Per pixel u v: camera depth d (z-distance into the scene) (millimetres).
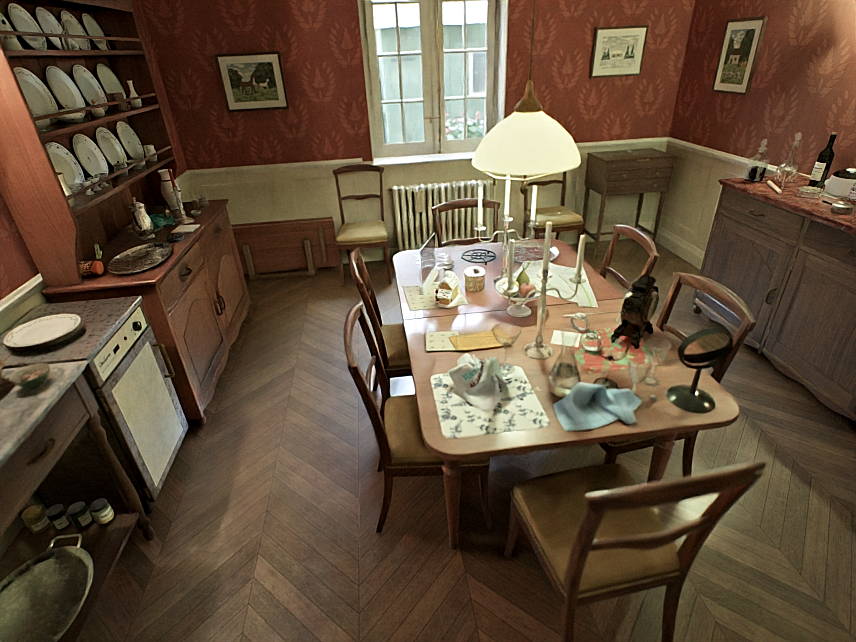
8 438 1351
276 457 2477
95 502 1908
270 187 4293
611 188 4207
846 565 1849
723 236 3183
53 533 1896
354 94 4019
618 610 1740
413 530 2066
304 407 2819
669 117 4439
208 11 3620
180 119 3948
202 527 2126
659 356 1820
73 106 2481
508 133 1731
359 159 4266
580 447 2446
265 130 4068
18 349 1762
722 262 3212
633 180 4199
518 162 1695
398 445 1873
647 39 4093
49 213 2063
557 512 1570
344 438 2578
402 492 2246
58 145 2368
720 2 3722
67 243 2133
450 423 1543
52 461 1509
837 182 2671
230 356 3336
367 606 1792
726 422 1506
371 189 4420
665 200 4670
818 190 2739
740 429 2508
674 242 4563
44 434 1488
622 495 1066
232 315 3387
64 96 2433
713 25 3818
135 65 2972
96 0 2453
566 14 3926
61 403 1578
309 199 4394
